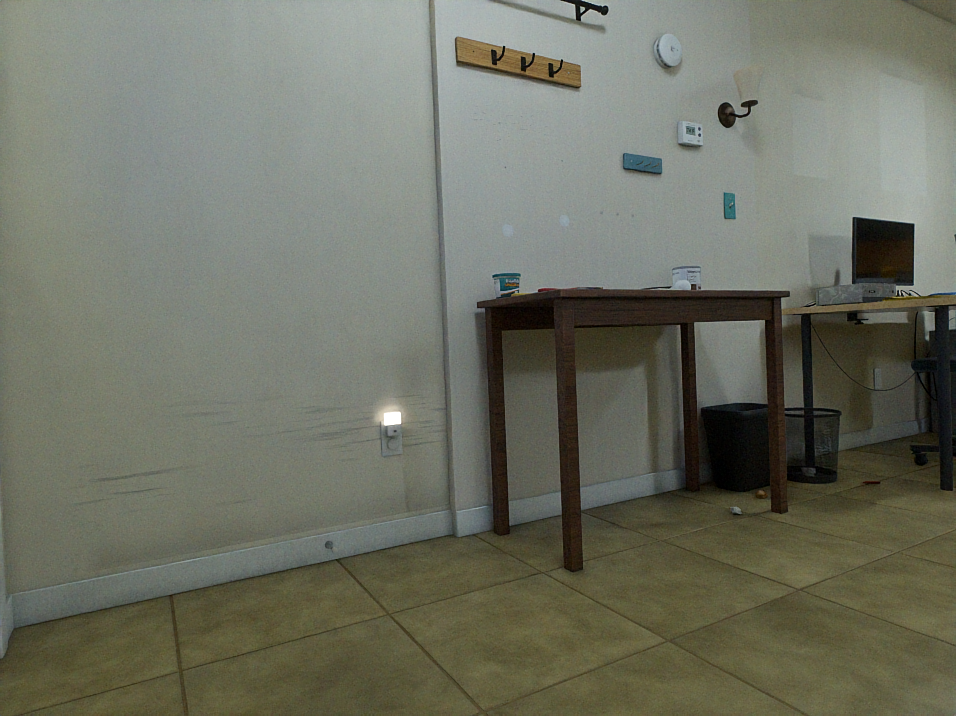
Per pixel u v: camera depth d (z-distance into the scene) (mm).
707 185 2595
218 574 1672
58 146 1505
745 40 2721
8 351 1455
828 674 1121
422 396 1984
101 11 1551
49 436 1494
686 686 1102
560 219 2212
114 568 1560
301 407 1793
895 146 3409
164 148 1620
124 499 1571
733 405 2622
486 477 2055
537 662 1204
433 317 2005
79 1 1528
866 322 3259
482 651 1256
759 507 2189
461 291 2011
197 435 1656
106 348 1553
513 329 2030
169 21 1627
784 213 2917
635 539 1902
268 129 1751
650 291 1773
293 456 1782
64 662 1281
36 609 1472
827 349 3085
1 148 1450
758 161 2824
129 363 1578
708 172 2599
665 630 1312
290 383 1778
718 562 1685
